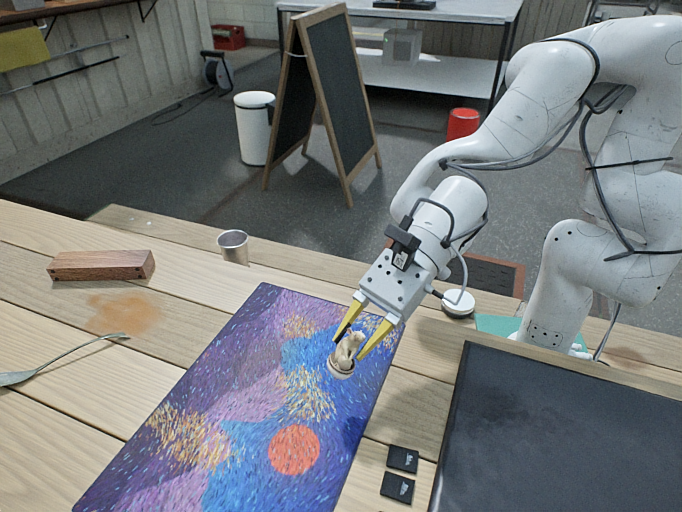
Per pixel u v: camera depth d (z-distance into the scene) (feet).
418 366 2.149
